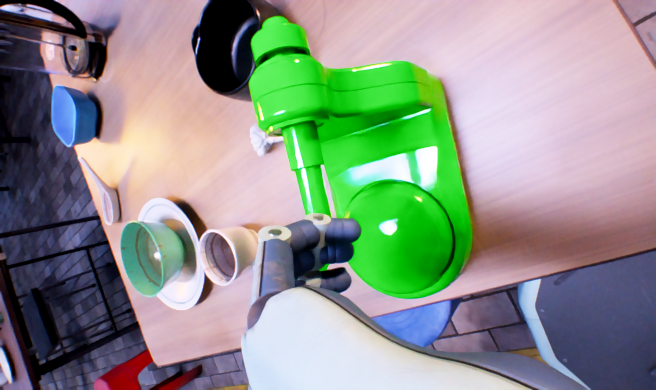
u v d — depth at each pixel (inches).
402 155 9.41
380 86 7.10
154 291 17.78
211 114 16.17
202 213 17.72
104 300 81.77
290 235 4.70
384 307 12.36
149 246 19.51
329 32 11.97
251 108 14.63
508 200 9.56
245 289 16.65
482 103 9.56
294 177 13.84
